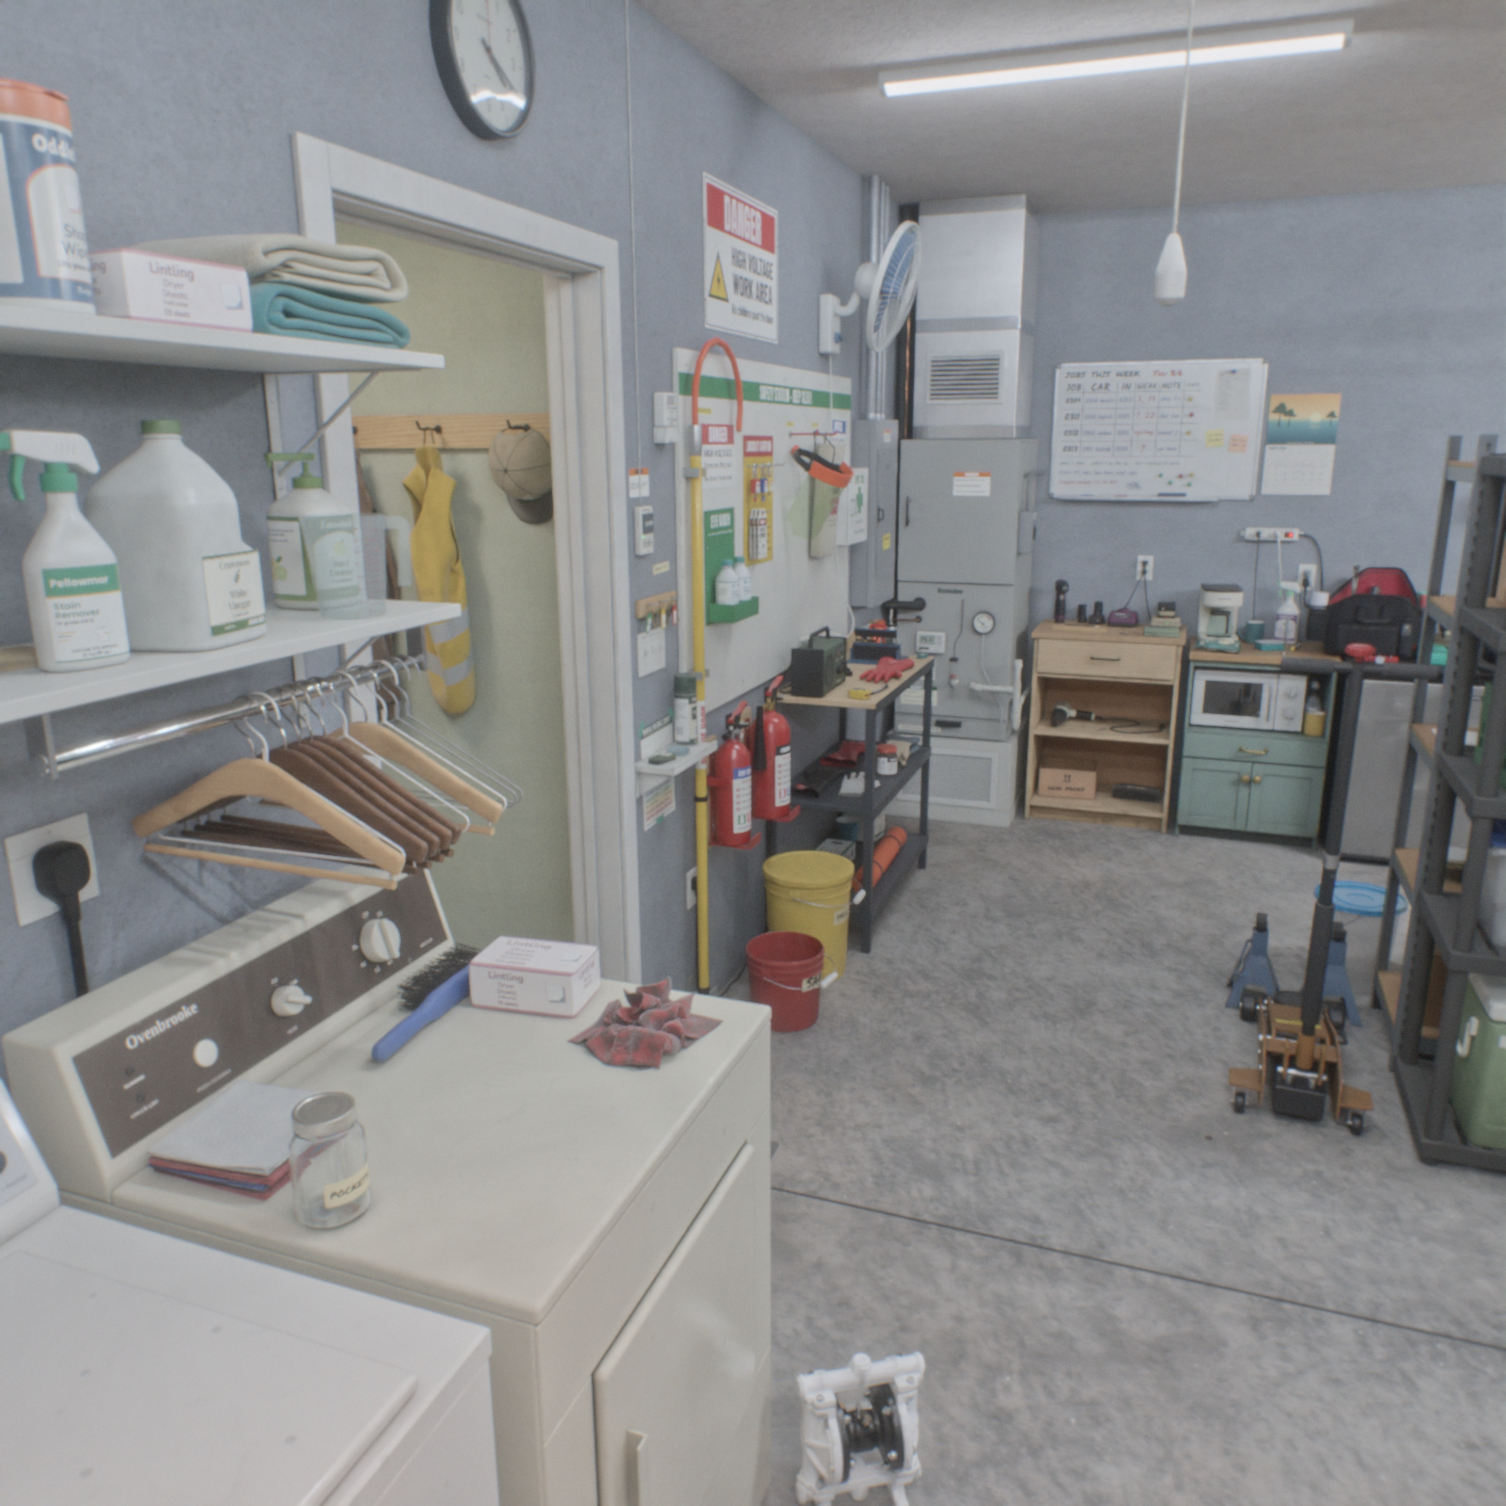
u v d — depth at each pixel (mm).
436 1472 1065
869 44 3068
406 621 1674
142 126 1548
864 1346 2336
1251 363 5199
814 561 4367
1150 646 5195
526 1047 1653
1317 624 5018
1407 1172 2886
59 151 1133
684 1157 1493
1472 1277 2522
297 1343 1080
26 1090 1347
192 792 1541
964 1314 2421
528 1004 1746
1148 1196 2798
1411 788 3561
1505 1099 2823
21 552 1438
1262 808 5177
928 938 4260
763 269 3677
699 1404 1582
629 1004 1734
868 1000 3788
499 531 3271
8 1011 1473
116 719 1586
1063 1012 3703
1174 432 5372
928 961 4071
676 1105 1507
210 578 1370
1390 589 5130
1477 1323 2391
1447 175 4606
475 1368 1114
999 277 5006
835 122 3811
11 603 1432
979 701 5415
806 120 3787
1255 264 5113
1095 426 5482
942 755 5515
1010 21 2905
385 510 3384
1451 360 4949
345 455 1942
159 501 1330
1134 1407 2186
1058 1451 2091
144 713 1628
